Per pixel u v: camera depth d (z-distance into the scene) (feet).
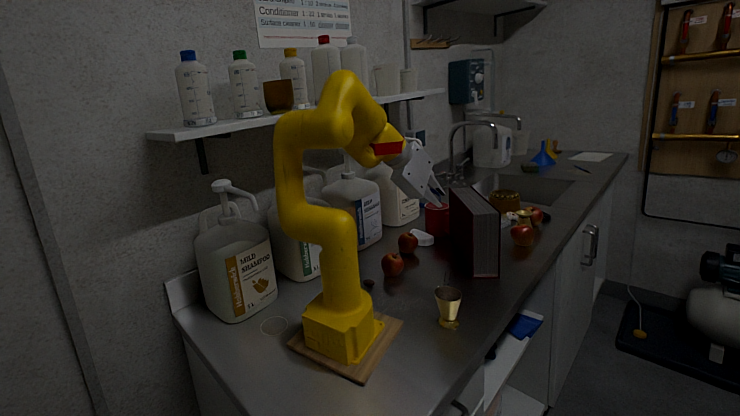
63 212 2.352
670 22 5.164
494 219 2.704
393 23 4.557
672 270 5.839
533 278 2.751
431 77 5.322
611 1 5.636
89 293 2.506
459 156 6.083
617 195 6.167
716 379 4.602
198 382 2.848
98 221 2.498
